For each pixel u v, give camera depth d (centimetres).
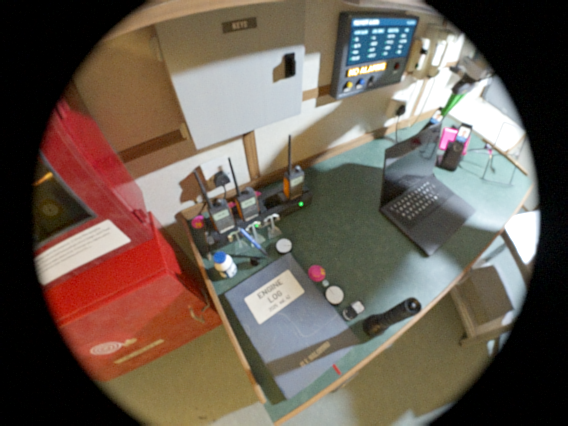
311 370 48.3
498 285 108.0
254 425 94.8
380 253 68.1
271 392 47.4
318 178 87.7
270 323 54.7
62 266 41.2
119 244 46.7
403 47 67.4
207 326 98.3
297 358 49.9
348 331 53.2
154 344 82.0
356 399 101.0
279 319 55.2
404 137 104.2
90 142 35.4
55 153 27.5
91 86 37.1
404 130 107.8
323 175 88.7
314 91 67.7
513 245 79.6
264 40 41.5
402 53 69.2
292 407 45.4
